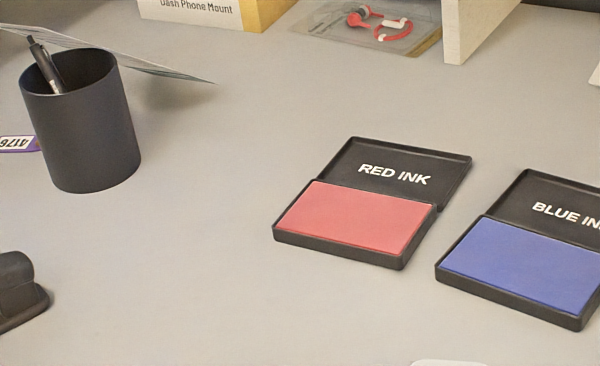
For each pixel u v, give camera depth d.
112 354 0.661
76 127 0.793
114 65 0.805
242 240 0.748
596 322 0.627
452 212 0.743
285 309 0.676
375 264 0.700
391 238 0.705
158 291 0.710
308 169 0.819
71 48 0.902
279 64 0.986
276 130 0.878
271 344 0.649
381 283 0.686
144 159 0.866
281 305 0.680
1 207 0.831
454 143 0.823
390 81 0.926
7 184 0.861
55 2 1.203
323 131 0.866
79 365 0.656
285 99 0.924
